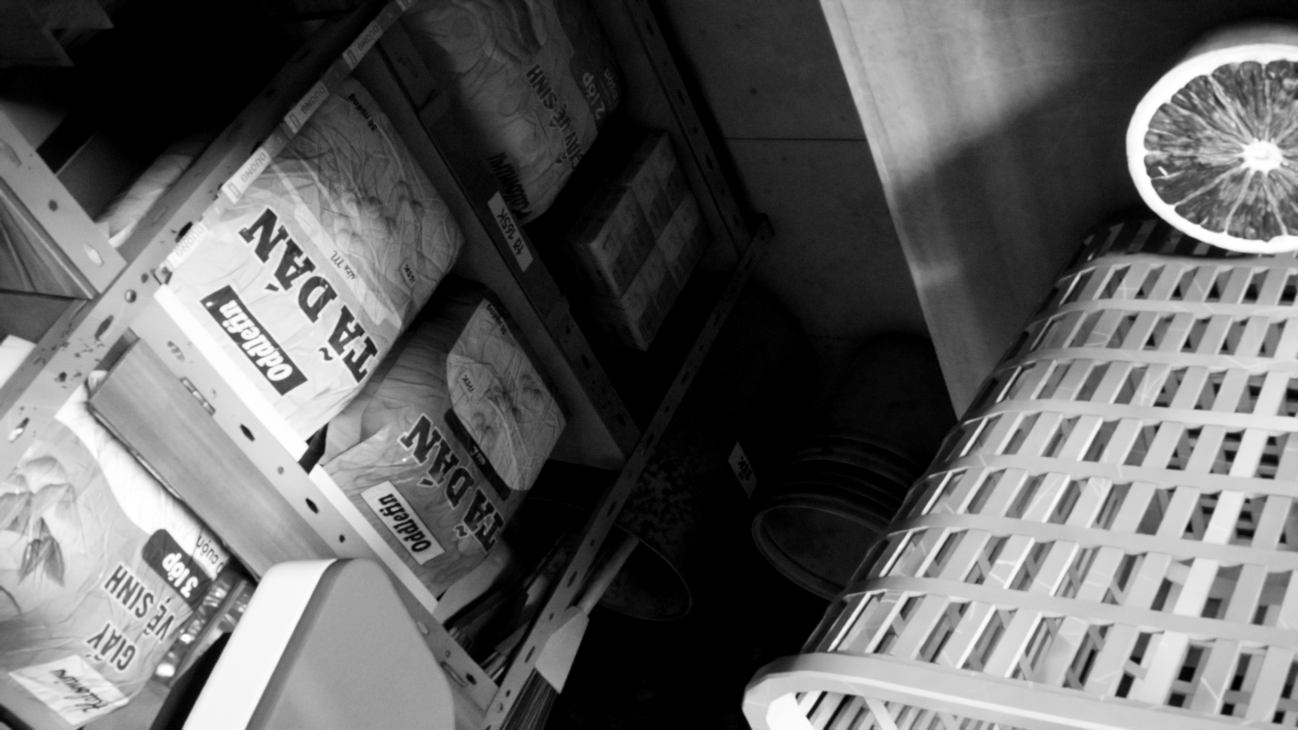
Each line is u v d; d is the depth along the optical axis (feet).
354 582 0.308
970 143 1.463
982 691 0.960
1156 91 1.122
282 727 0.274
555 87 5.556
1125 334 1.567
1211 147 1.146
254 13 4.593
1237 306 1.211
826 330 7.367
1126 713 0.898
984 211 1.536
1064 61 1.316
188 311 4.317
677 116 6.078
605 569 6.798
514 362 5.469
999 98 1.393
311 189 4.455
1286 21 1.081
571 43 5.601
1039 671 0.978
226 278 4.299
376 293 4.720
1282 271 1.228
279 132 4.045
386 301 4.767
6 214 3.441
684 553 6.600
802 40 5.785
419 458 5.038
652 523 6.503
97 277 3.626
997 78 1.374
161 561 4.513
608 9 5.695
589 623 7.688
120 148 4.974
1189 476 1.071
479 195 4.957
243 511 4.096
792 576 7.046
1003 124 1.419
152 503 4.459
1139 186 1.209
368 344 4.727
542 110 5.467
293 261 4.422
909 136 1.497
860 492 6.330
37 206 3.439
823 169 6.372
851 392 6.866
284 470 4.291
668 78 5.968
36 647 4.214
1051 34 1.297
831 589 7.028
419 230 4.918
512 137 5.390
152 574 4.482
